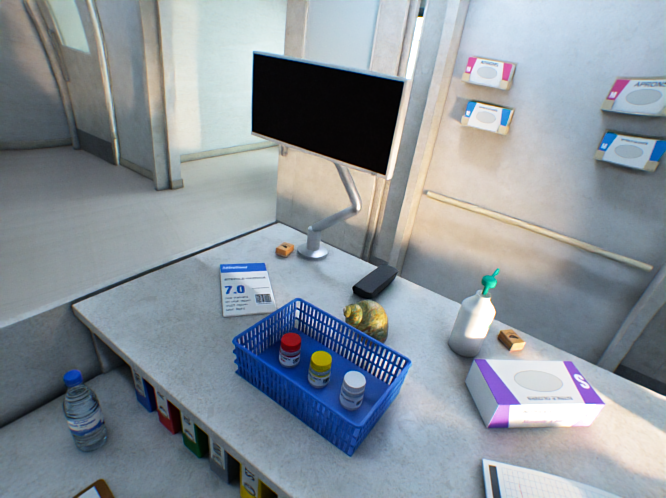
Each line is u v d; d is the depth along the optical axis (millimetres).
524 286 2384
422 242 2680
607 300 2133
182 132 4866
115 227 3350
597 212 2014
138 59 3781
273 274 1123
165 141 3978
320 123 1007
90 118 4567
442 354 919
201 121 5028
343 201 2780
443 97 2207
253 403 733
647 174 1839
